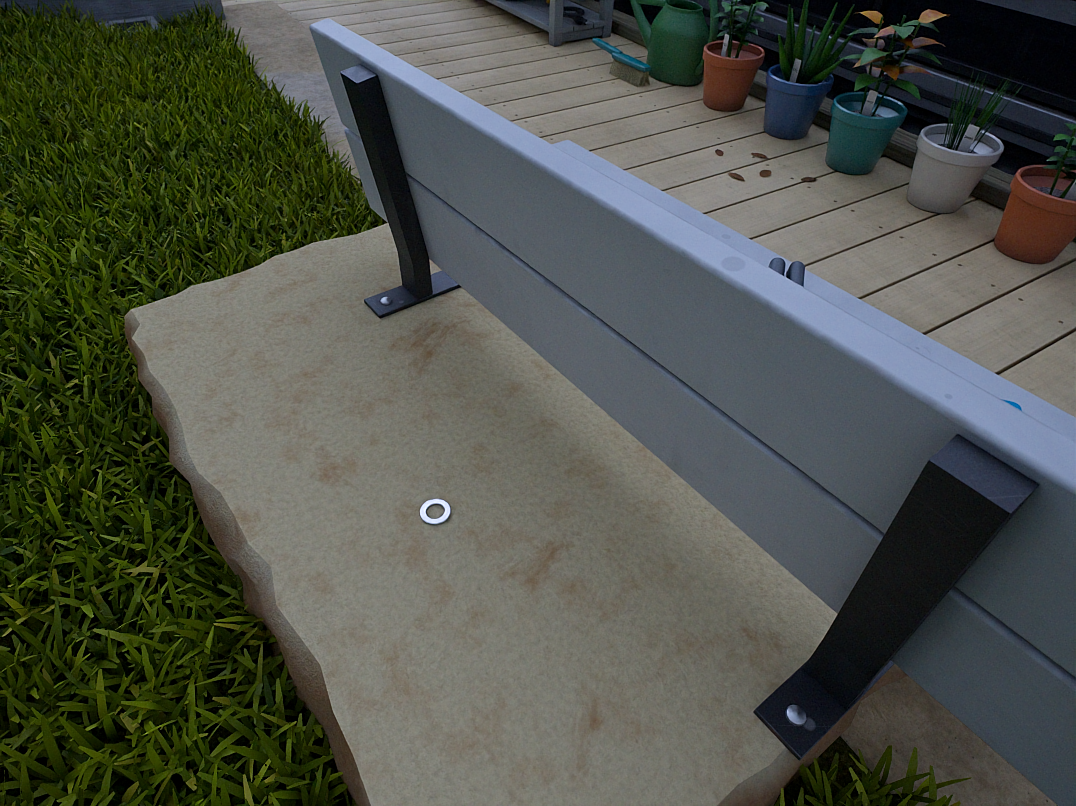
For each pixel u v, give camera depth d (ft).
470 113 1.933
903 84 5.051
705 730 1.667
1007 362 3.838
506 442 2.347
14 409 2.663
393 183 2.512
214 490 2.182
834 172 5.587
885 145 5.358
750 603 1.919
